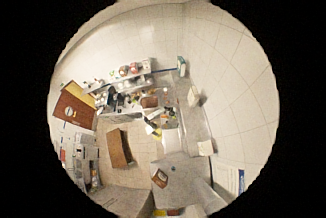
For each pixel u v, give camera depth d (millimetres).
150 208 1035
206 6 222
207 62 573
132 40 904
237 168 292
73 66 860
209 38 412
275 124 106
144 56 1218
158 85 1996
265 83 143
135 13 530
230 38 238
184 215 788
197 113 857
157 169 711
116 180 1765
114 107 1873
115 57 1098
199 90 893
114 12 327
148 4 406
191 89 748
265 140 148
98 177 1635
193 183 561
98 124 2807
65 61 659
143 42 974
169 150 1398
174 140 1474
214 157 632
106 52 953
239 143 327
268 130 140
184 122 831
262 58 119
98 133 2616
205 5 221
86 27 288
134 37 866
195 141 728
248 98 258
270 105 133
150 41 977
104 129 2673
